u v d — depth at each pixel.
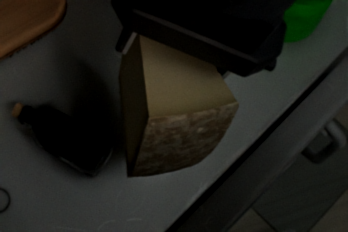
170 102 0.466
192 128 0.479
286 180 1.578
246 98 0.670
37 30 0.638
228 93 0.478
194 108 0.466
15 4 0.642
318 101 0.802
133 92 0.526
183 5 0.409
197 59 0.489
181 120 0.463
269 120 0.666
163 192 0.641
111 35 0.684
